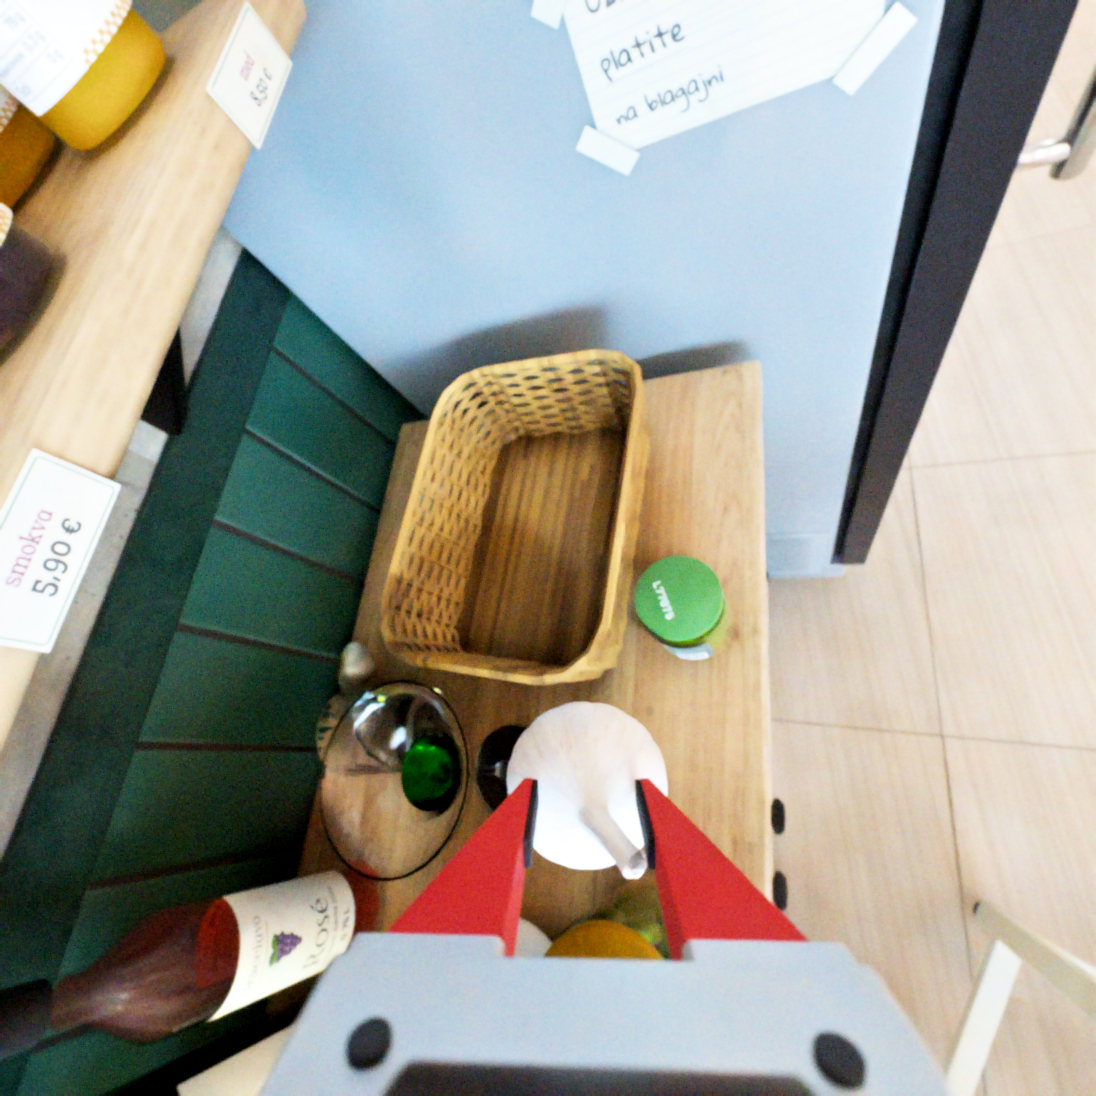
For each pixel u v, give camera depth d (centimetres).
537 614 50.7
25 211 28.5
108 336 18.8
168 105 23.4
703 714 41.9
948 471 117.4
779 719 115.0
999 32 29.3
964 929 92.2
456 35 32.3
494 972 7.9
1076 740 94.2
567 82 33.9
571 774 17.2
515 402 54.7
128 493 41.3
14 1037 26.3
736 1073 5.4
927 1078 6.3
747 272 45.7
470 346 58.9
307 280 52.4
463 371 63.2
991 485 113.0
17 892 34.0
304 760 55.2
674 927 11.3
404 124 37.5
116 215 21.0
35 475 16.8
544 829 17.5
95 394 18.4
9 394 19.1
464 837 46.7
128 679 40.0
